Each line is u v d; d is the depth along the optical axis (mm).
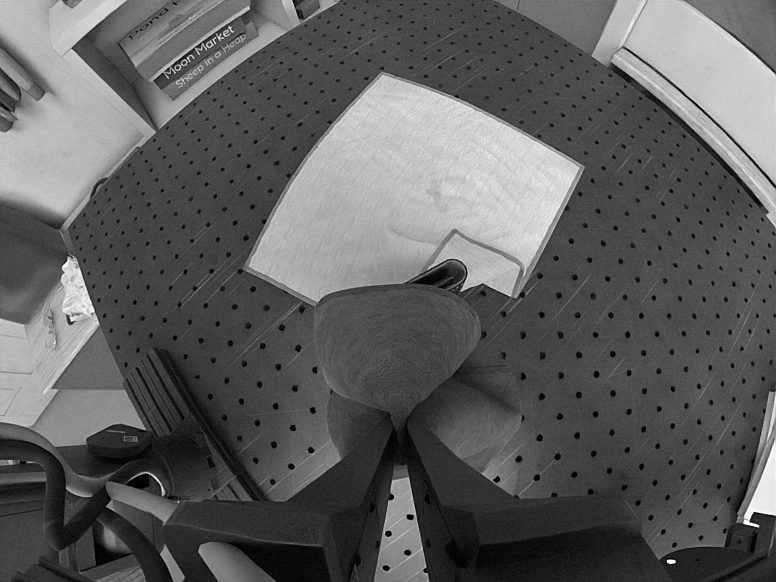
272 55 387
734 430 228
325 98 354
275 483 263
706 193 287
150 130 564
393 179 318
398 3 394
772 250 263
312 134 345
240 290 307
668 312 264
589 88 331
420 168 318
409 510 249
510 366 269
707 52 320
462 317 161
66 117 598
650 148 305
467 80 344
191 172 349
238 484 245
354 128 337
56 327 678
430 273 172
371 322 149
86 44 442
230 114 369
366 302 161
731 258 267
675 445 235
